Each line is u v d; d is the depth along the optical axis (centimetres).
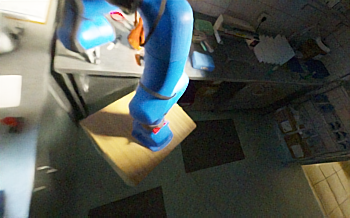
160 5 27.2
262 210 185.8
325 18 178.4
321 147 206.4
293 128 221.8
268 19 159.2
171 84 41.5
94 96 106.5
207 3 127.4
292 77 171.0
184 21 28.9
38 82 66.8
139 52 96.8
